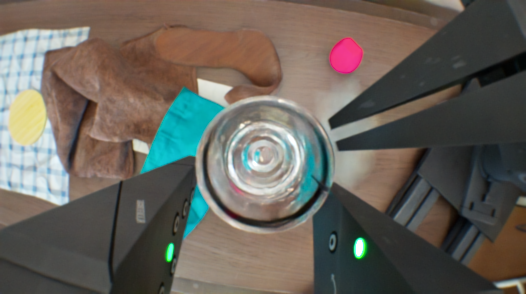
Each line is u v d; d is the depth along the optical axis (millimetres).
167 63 416
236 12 429
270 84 402
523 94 72
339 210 99
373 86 115
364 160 411
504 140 80
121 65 384
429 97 413
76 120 382
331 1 438
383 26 421
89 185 421
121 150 400
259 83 412
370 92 116
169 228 83
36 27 441
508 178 284
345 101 417
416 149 410
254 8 429
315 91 419
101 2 438
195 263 410
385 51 419
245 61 412
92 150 402
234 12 429
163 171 98
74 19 438
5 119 432
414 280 52
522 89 72
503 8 71
